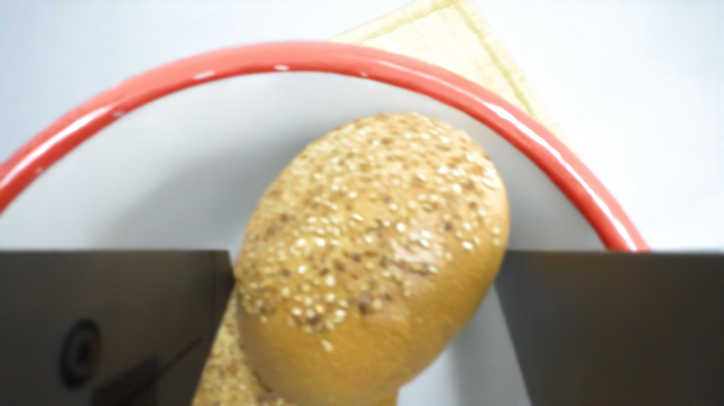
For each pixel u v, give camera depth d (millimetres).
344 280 92
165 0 329
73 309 57
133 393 70
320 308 92
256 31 321
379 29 319
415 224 93
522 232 141
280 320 98
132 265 70
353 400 96
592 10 324
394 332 90
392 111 138
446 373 234
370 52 127
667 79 307
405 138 107
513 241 150
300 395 100
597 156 291
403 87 129
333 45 128
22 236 126
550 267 81
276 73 131
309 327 93
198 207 187
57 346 54
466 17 322
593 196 115
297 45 128
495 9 325
